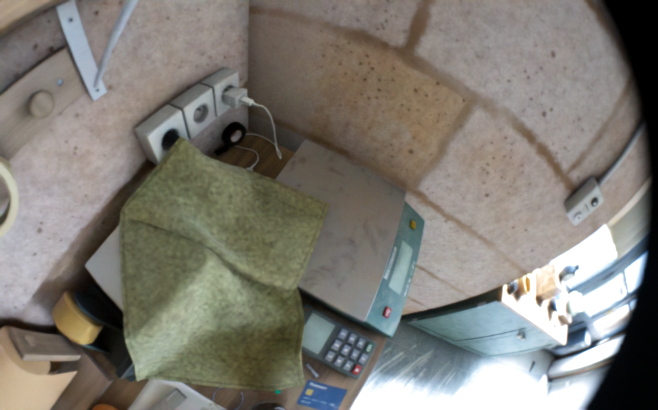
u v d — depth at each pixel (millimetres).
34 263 250
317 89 496
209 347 346
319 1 333
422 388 820
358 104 462
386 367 953
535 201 263
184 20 311
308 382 313
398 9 263
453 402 683
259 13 417
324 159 515
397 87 378
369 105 447
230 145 604
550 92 135
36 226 241
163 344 299
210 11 342
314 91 504
